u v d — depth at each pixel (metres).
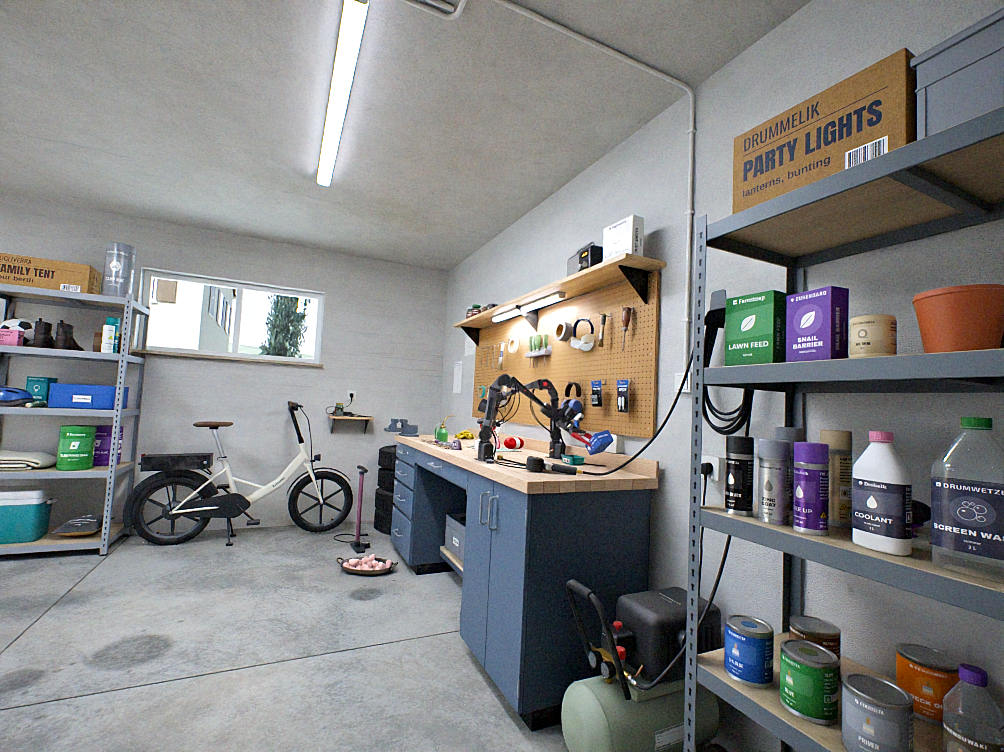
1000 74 0.798
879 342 0.911
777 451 1.092
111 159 2.791
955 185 0.984
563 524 1.735
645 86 1.938
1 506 2.994
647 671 1.430
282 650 2.094
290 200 3.250
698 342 1.266
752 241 1.353
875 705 0.869
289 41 1.789
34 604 2.410
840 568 0.913
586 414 2.418
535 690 1.661
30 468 3.066
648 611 1.473
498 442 2.585
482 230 3.629
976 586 0.735
